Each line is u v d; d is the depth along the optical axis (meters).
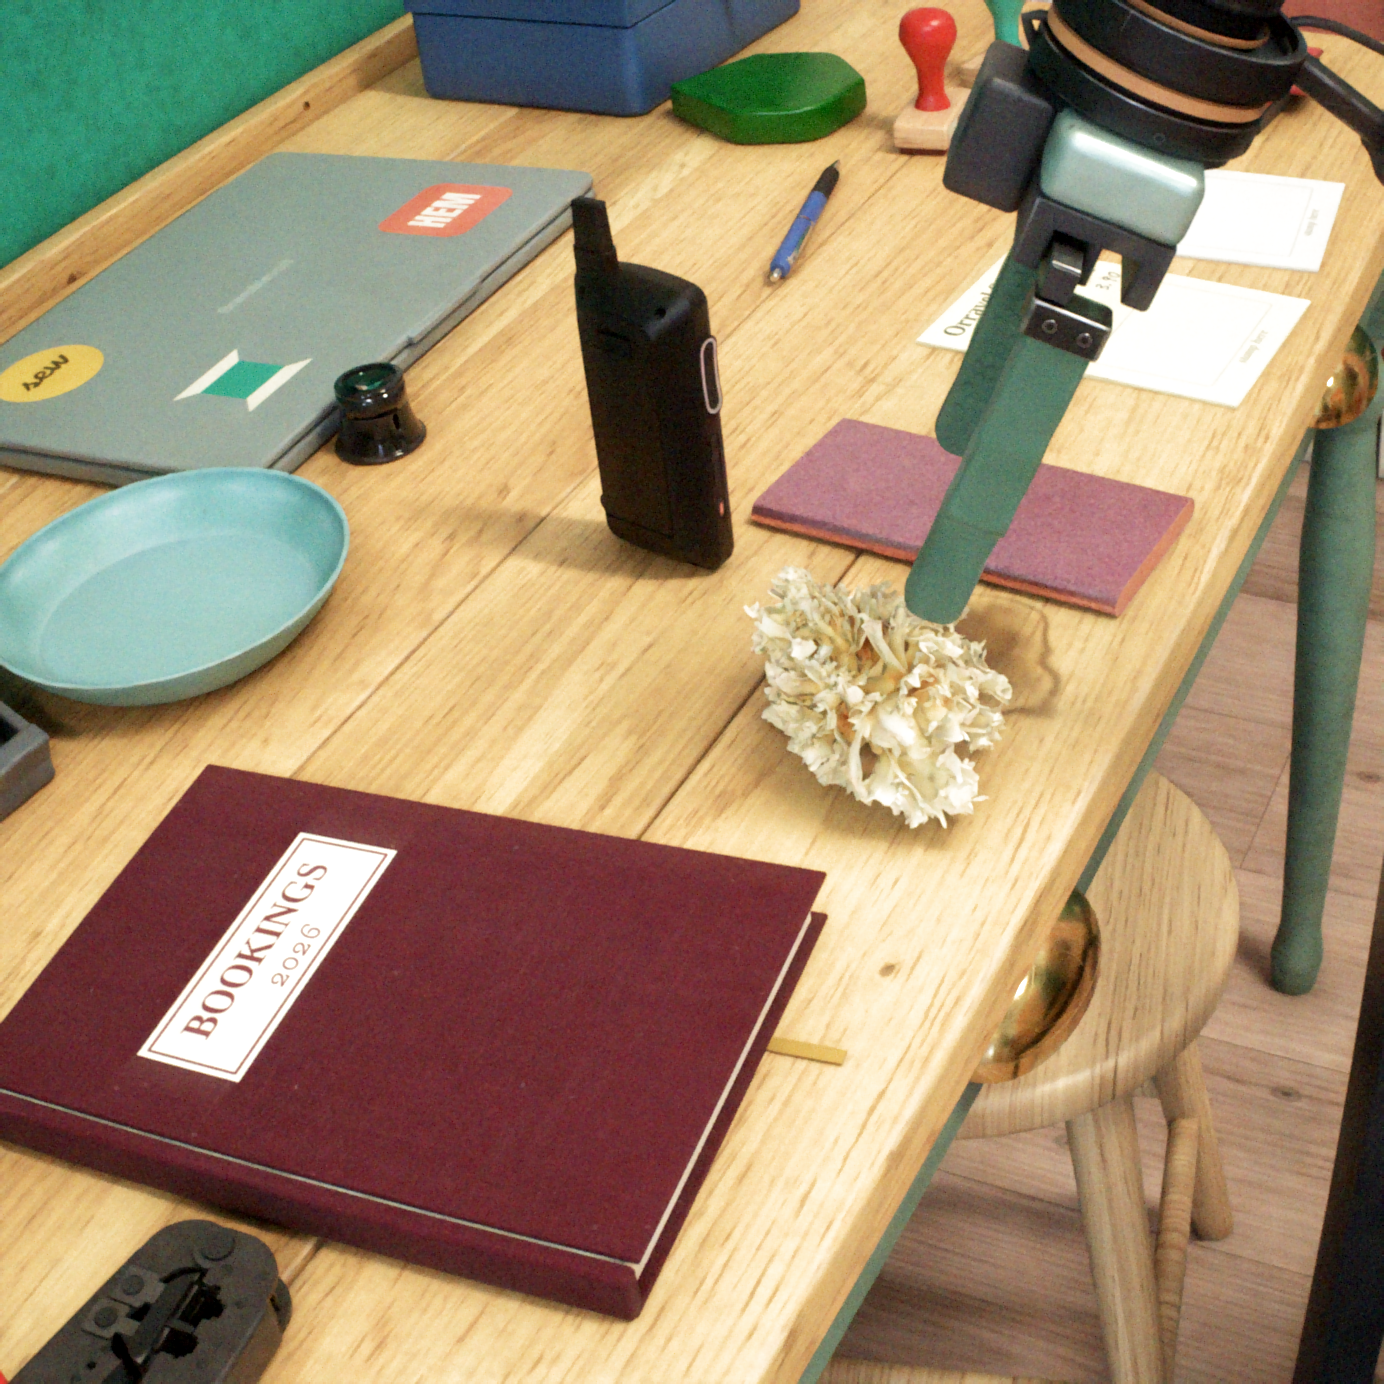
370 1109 0.547
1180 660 0.718
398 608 0.771
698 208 1.033
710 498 0.742
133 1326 0.494
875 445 0.808
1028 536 0.745
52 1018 0.588
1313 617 1.335
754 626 0.736
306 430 0.861
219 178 1.150
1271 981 1.564
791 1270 0.511
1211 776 1.766
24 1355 0.509
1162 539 0.738
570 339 0.931
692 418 0.722
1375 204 0.967
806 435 0.839
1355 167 1.004
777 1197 0.530
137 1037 0.578
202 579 0.795
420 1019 0.573
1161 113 0.492
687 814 0.658
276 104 1.181
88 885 0.661
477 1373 0.494
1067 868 0.637
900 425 0.837
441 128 1.170
